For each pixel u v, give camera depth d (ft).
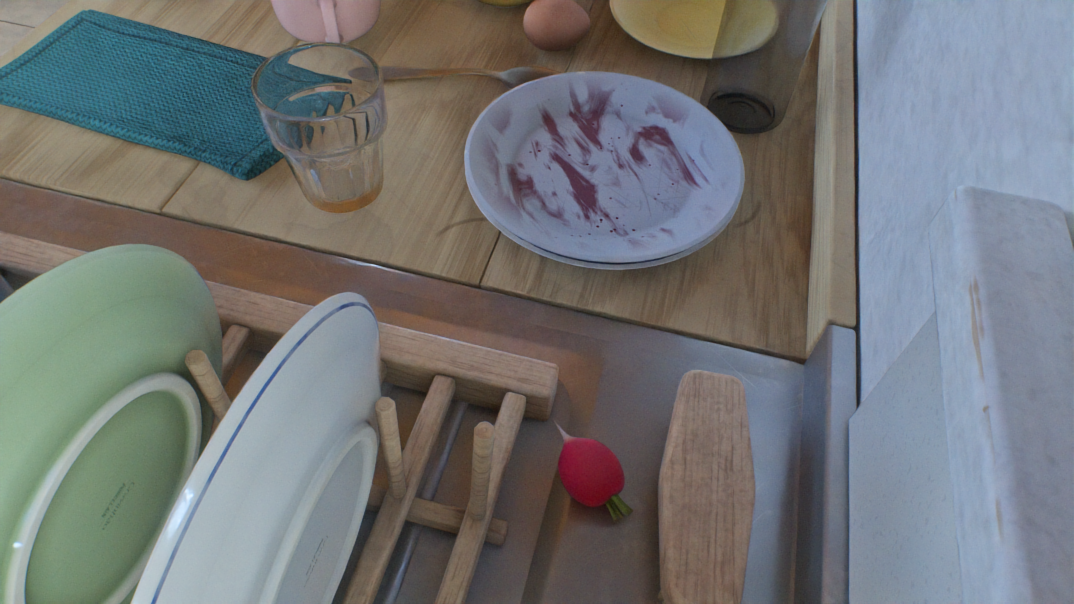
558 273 1.503
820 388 1.247
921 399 0.906
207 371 0.940
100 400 0.778
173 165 1.640
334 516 0.873
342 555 0.979
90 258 0.765
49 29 1.928
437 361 1.263
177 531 0.560
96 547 0.856
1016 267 0.666
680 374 1.370
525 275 1.496
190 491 0.570
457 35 2.005
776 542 1.183
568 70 1.930
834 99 1.696
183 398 0.945
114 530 0.884
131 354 0.811
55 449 0.728
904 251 1.167
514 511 1.215
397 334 1.293
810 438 1.238
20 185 1.576
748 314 1.462
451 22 2.042
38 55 1.809
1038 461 0.546
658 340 1.409
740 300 1.483
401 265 1.498
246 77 1.807
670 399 1.336
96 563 0.866
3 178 1.610
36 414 0.696
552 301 1.463
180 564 0.567
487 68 1.920
